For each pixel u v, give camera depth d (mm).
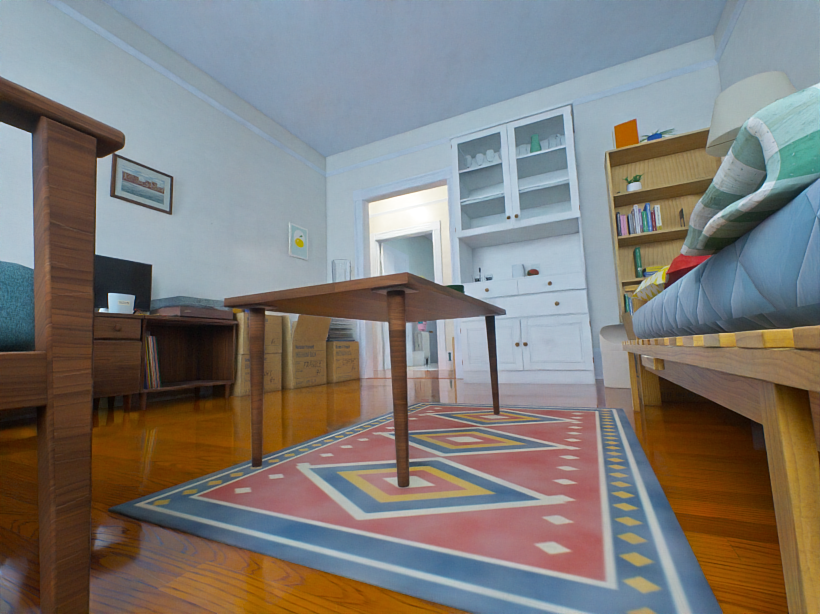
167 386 2356
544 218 2979
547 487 766
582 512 647
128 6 2580
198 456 1116
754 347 338
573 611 408
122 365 2062
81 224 412
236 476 905
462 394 2387
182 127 2976
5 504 789
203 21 2716
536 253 3410
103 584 495
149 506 740
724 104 1811
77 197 411
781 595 430
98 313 1977
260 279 3565
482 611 413
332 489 797
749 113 1701
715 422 1330
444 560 515
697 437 1135
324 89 3460
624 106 3229
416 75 3324
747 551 519
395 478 852
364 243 4307
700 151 2931
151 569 526
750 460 904
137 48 2712
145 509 725
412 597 447
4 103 371
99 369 1964
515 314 3014
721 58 2879
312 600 448
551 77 3408
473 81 3424
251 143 3601
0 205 2003
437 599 435
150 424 1691
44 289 383
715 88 2954
